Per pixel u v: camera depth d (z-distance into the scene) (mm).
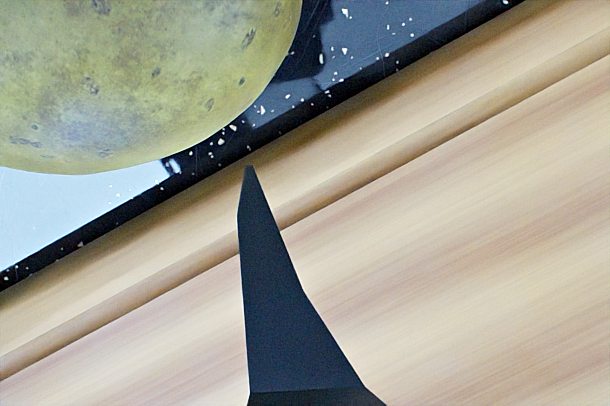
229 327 282
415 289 281
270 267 155
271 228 163
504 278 281
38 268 290
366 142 260
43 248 287
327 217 269
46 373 285
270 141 277
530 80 258
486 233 274
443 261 277
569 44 252
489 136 261
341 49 267
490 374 296
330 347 139
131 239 269
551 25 249
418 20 265
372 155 263
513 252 278
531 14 251
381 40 266
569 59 256
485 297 283
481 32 259
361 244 273
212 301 278
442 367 293
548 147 264
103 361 284
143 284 277
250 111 273
